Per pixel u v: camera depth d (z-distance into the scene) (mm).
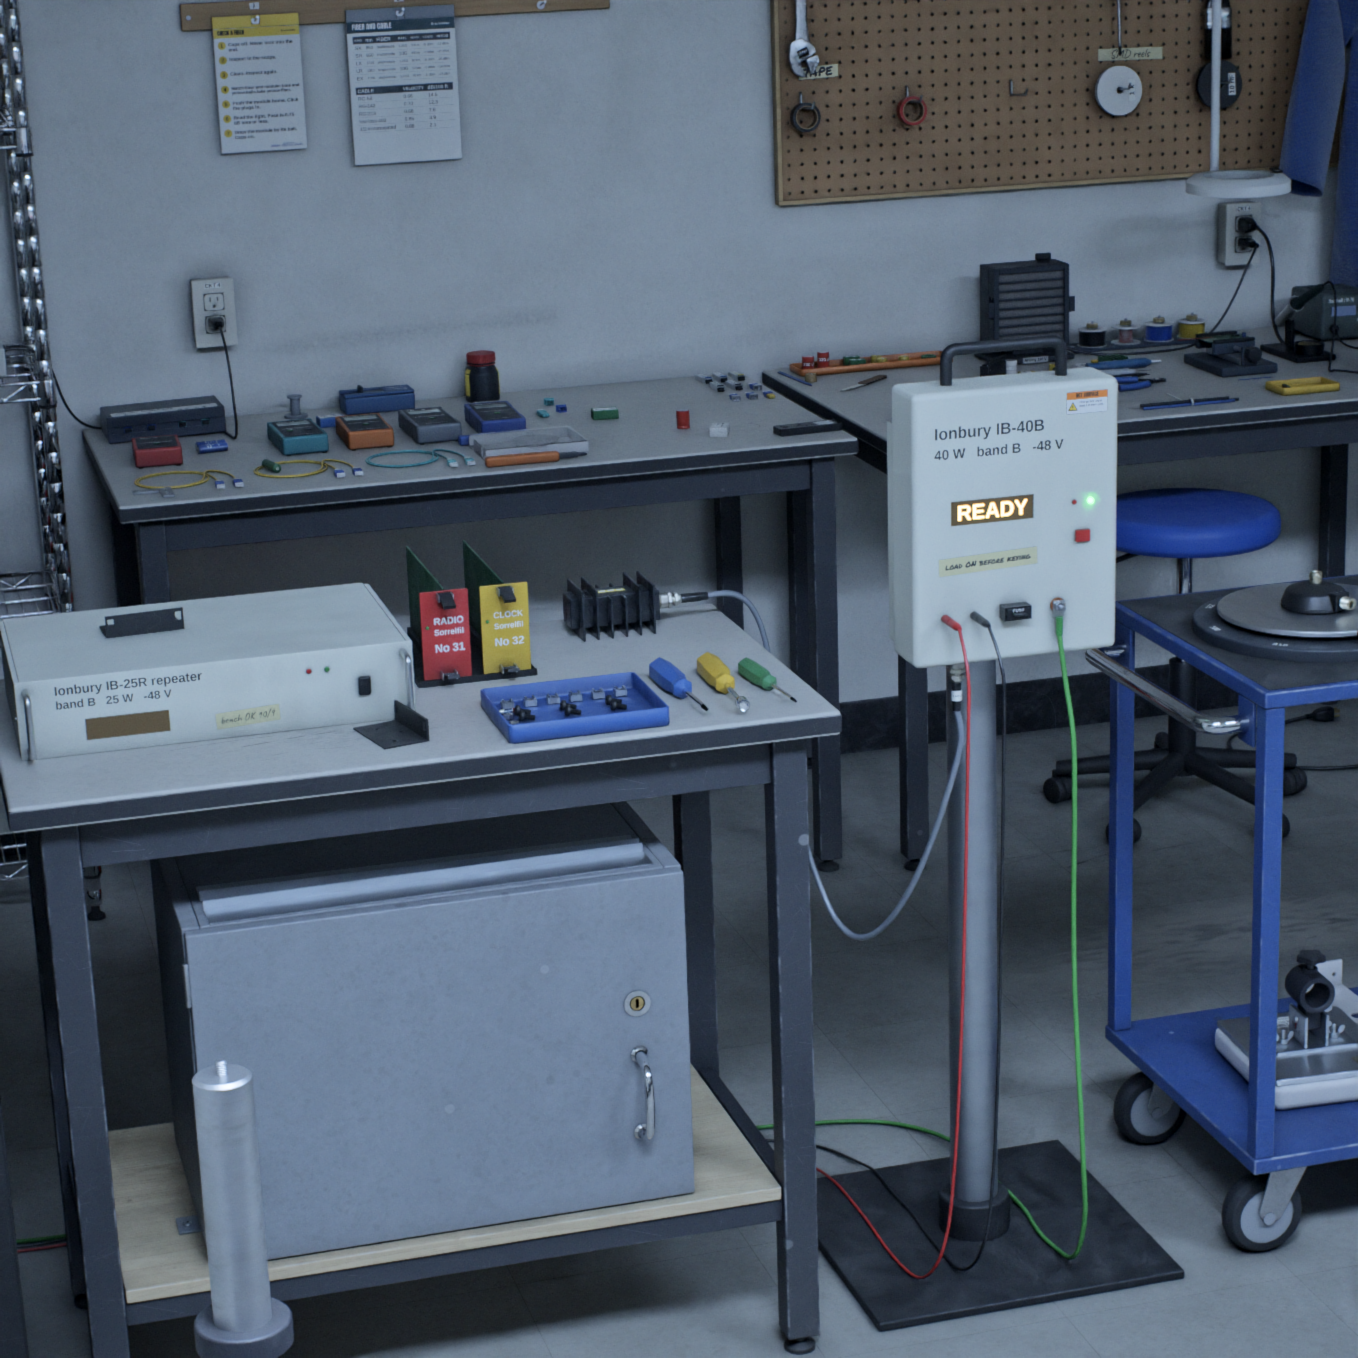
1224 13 5469
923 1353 3484
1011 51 5404
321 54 5082
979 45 5382
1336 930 4728
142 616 3322
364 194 5165
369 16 5072
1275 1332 3501
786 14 5268
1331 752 5601
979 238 5502
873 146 5377
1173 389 5142
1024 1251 3695
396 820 3185
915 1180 3896
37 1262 3780
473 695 3356
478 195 5221
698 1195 3414
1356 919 4771
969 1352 3482
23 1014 4577
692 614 3661
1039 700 5783
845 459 5543
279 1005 3214
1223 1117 3716
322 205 5150
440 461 4772
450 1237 3334
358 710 3264
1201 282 5650
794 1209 3435
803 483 4878
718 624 3612
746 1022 4453
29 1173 4033
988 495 3345
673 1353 3504
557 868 3318
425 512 4713
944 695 5724
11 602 4977
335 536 5312
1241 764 5315
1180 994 4499
